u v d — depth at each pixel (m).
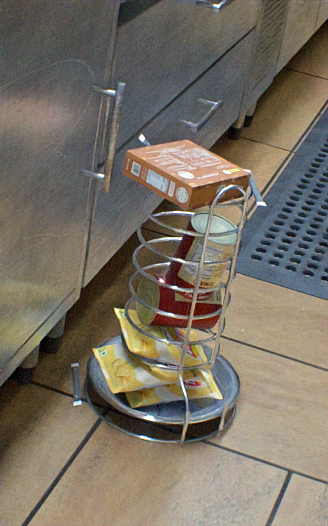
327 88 3.299
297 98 3.186
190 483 1.686
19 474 1.644
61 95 1.459
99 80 1.582
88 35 1.486
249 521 1.633
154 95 1.863
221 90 2.313
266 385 1.938
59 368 1.888
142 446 1.744
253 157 2.775
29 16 1.286
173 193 1.576
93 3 1.468
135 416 1.739
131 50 1.677
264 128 2.951
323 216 2.522
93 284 2.139
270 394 1.916
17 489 1.616
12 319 1.535
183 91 2.042
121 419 1.794
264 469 1.741
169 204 2.480
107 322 2.032
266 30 2.562
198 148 1.689
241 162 2.737
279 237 2.400
